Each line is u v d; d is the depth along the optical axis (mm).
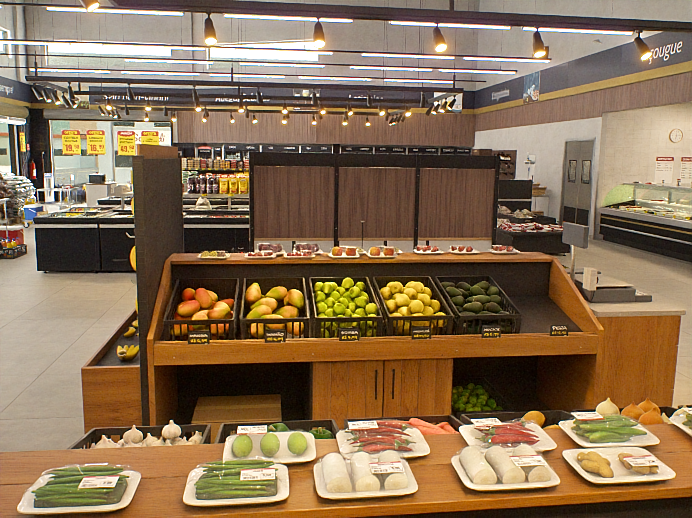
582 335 3458
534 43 4492
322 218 6349
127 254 9001
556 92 15336
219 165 16106
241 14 11087
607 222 13327
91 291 7829
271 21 21012
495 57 15485
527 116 17168
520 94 17556
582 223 14276
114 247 8962
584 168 15321
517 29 17864
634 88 12103
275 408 3646
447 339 3340
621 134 13439
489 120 20147
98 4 3315
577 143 14500
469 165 6457
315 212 6331
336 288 3682
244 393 4012
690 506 1253
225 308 3399
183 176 13101
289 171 6235
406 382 3398
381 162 6337
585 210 14136
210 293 3629
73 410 4201
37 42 14105
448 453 1333
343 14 4318
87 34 21482
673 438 1419
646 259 11049
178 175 4284
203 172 16292
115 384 3227
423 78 21231
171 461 1280
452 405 3817
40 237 8816
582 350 3450
